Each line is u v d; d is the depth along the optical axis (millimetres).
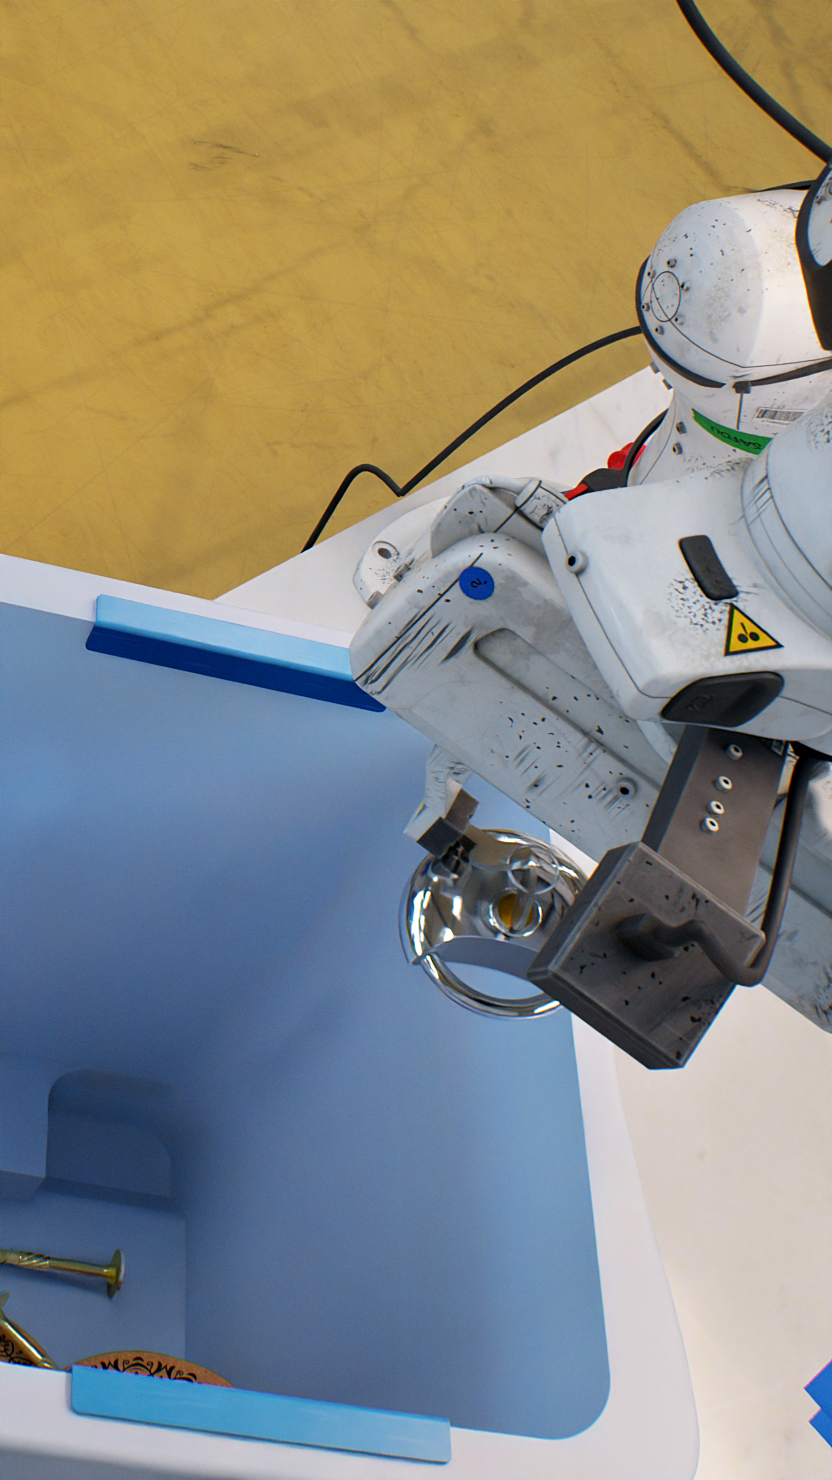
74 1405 664
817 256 662
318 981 1002
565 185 3238
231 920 992
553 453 1519
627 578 626
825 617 620
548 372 1412
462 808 765
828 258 654
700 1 3674
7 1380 665
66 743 914
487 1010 749
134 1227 1058
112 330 2785
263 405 2773
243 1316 980
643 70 3491
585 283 3104
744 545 639
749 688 622
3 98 3017
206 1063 1067
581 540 637
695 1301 1132
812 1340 1134
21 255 2828
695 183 3333
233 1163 1037
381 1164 905
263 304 2892
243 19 3283
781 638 620
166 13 3241
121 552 2556
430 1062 892
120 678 886
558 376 2961
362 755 913
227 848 957
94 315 2794
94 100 3067
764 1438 1091
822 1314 1146
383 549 1409
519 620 697
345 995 980
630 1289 740
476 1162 837
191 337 2816
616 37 3531
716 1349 1117
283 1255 962
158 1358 953
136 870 970
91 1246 1046
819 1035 1264
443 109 3275
